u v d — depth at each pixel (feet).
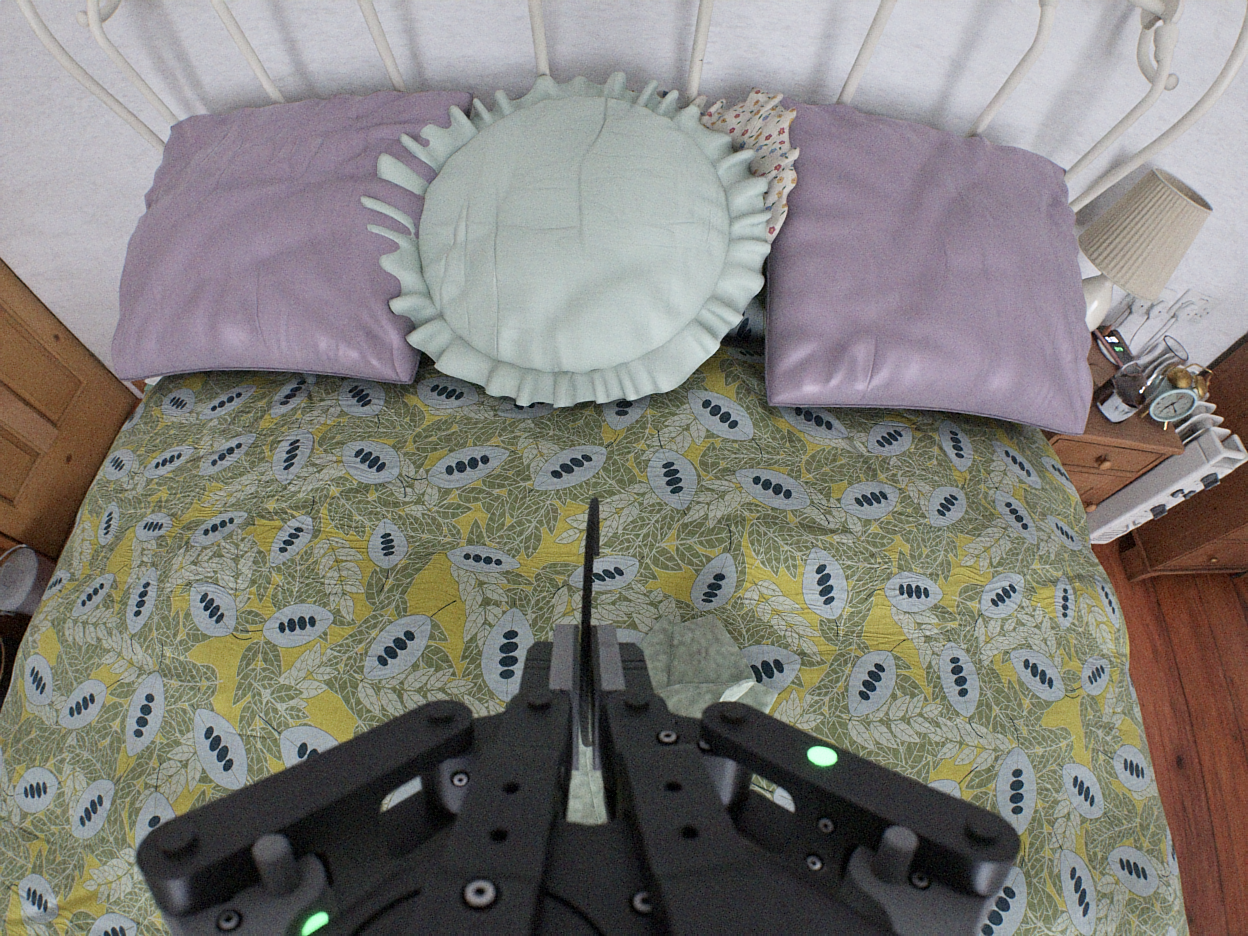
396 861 0.231
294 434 1.771
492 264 1.682
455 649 1.375
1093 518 3.899
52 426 3.665
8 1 1.347
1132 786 1.275
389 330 1.738
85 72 1.359
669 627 1.451
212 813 0.172
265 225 1.611
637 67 2.185
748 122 1.841
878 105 2.210
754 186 1.737
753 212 1.772
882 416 1.981
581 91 1.838
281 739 1.223
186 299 1.637
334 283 1.675
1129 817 1.210
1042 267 1.609
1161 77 1.293
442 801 0.269
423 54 2.099
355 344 1.714
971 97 2.059
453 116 1.818
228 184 1.634
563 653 0.385
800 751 0.261
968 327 1.589
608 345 1.747
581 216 1.615
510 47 2.095
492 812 0.190
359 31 1.955
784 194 1.730
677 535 1.579
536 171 1.619
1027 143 2.197
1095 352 2.950
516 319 1.728
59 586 1.450
